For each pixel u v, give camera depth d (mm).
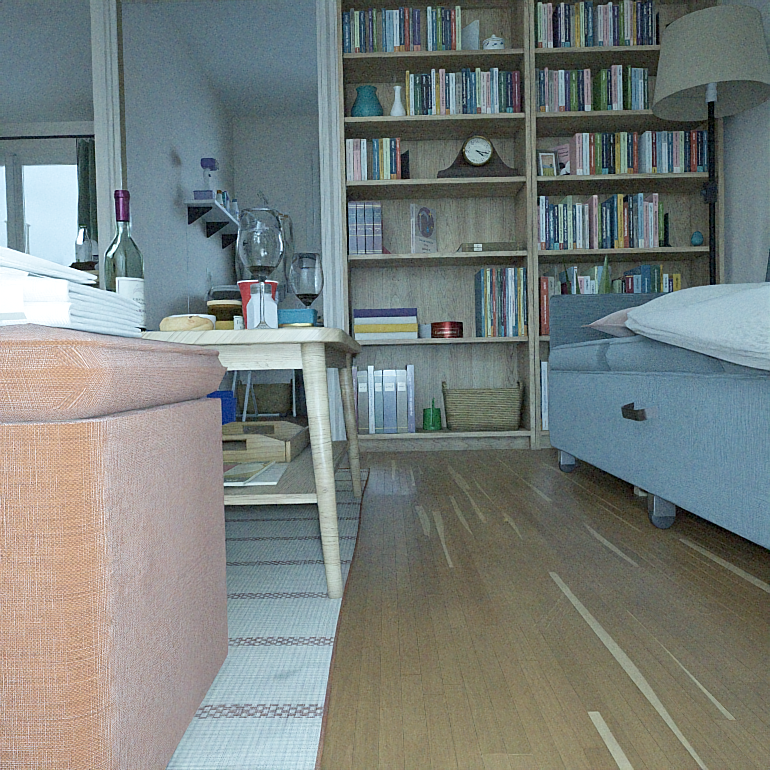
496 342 3122
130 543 542
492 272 3017
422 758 658
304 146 6007
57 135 5890
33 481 476
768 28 2694
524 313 3017
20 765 482
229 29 4462
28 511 477
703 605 1052
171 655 636
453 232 3268
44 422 483
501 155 3257
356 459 1949
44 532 477
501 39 3044
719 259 2979
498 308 3019
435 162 3260
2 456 476
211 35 4536
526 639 939
